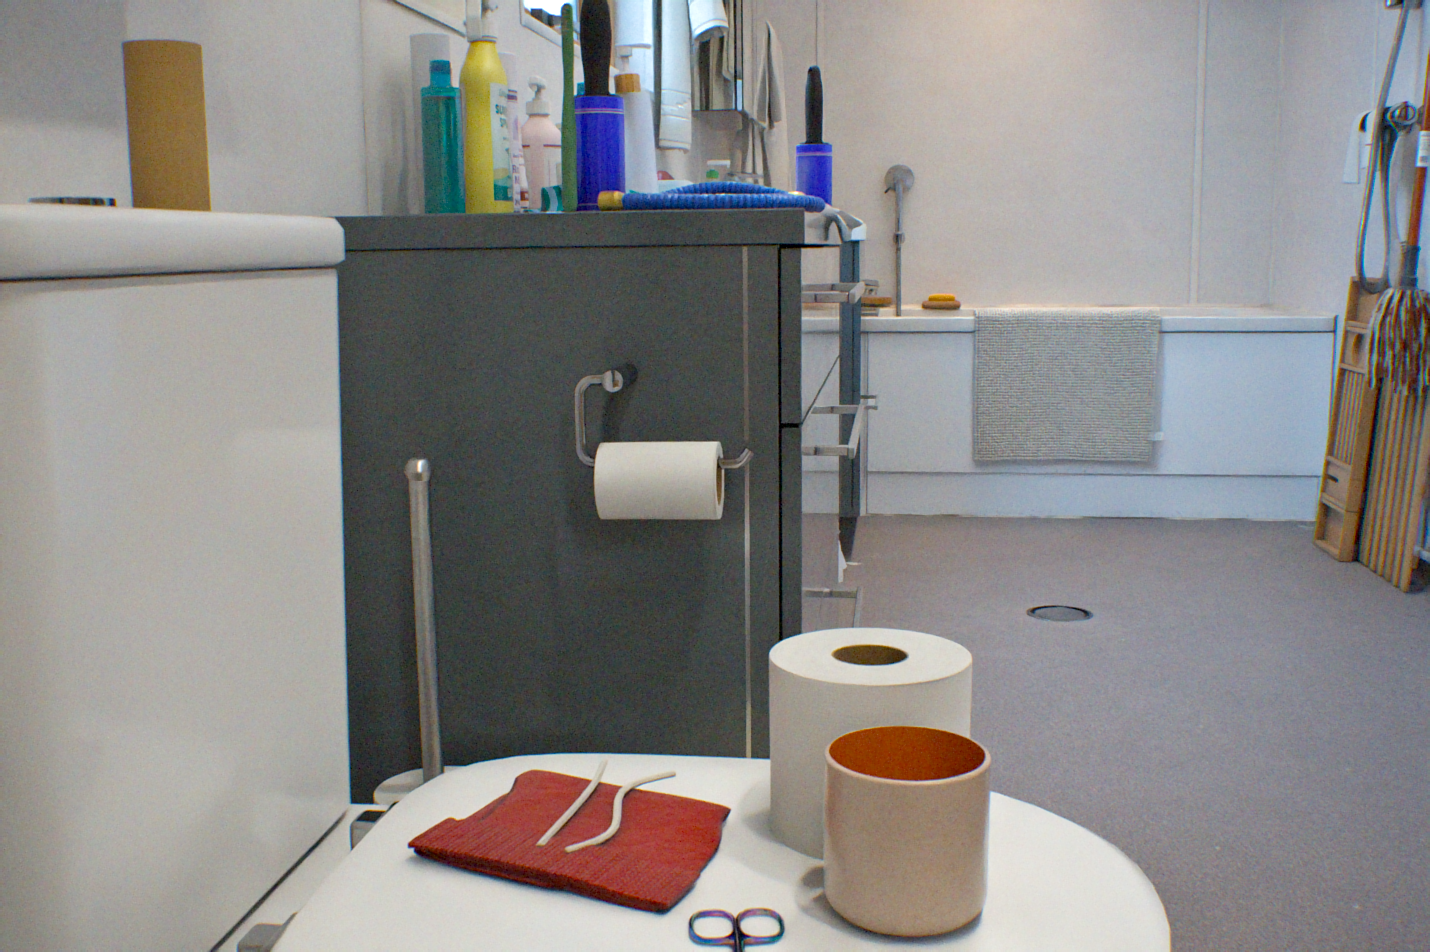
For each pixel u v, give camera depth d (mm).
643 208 1269
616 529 1257
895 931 657
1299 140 4196
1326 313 3914
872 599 3141
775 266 1201
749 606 1252
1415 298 3028
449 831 765
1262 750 2160
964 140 4551
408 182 1504
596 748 1293
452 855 739
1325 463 3593
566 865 720
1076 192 4530
